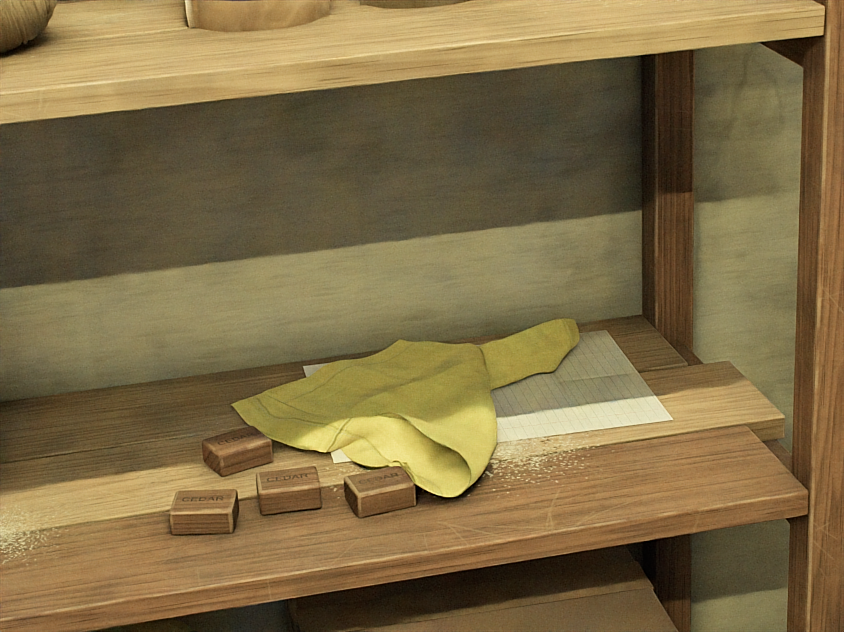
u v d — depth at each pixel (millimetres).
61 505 1493
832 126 1339
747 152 1781
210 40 1302
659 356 1712
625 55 1285
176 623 1733
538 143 1728
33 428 1634
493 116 1709
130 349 1710
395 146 1697
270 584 1372
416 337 1772
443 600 1651
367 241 1725
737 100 1759
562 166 1742
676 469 1498
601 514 1434
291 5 1324
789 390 1889
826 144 1343
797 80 1766
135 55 1272
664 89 1690
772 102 1768
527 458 1530
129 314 1697
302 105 1663
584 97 1722
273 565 1385
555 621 1609
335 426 1549
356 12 1368
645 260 1779
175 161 1655
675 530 1436
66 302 1679
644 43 1285
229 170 1670
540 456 1532
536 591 1657
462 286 1763
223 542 1422
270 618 1846
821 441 1435
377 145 1693
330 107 1670
